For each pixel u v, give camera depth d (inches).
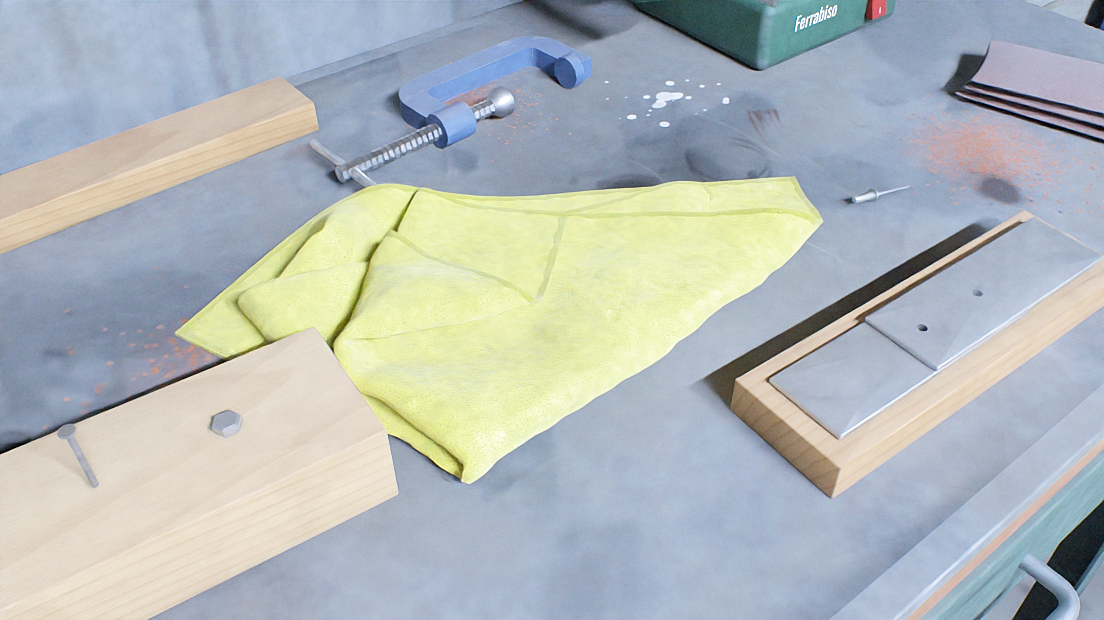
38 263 19.51
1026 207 20.79
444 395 15.44
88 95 22.28
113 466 13.53
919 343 16.13
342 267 18.21
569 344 16.61
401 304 16.81
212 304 18.34
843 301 18.48
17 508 12.98
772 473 15.35
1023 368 17.08
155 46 22.66
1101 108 22.59
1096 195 21.13
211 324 17.92
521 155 22.42
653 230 19.39
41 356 17.45
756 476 15.31
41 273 19.26
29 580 12.12
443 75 24.24
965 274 17.49
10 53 20.71
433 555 14.23
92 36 21.62
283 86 23.41
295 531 14.16
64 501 13.07
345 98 24.50
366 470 14.28
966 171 21.86
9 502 13.05
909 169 21.92
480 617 13.46
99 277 19.15
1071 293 17.43
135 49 22.40
